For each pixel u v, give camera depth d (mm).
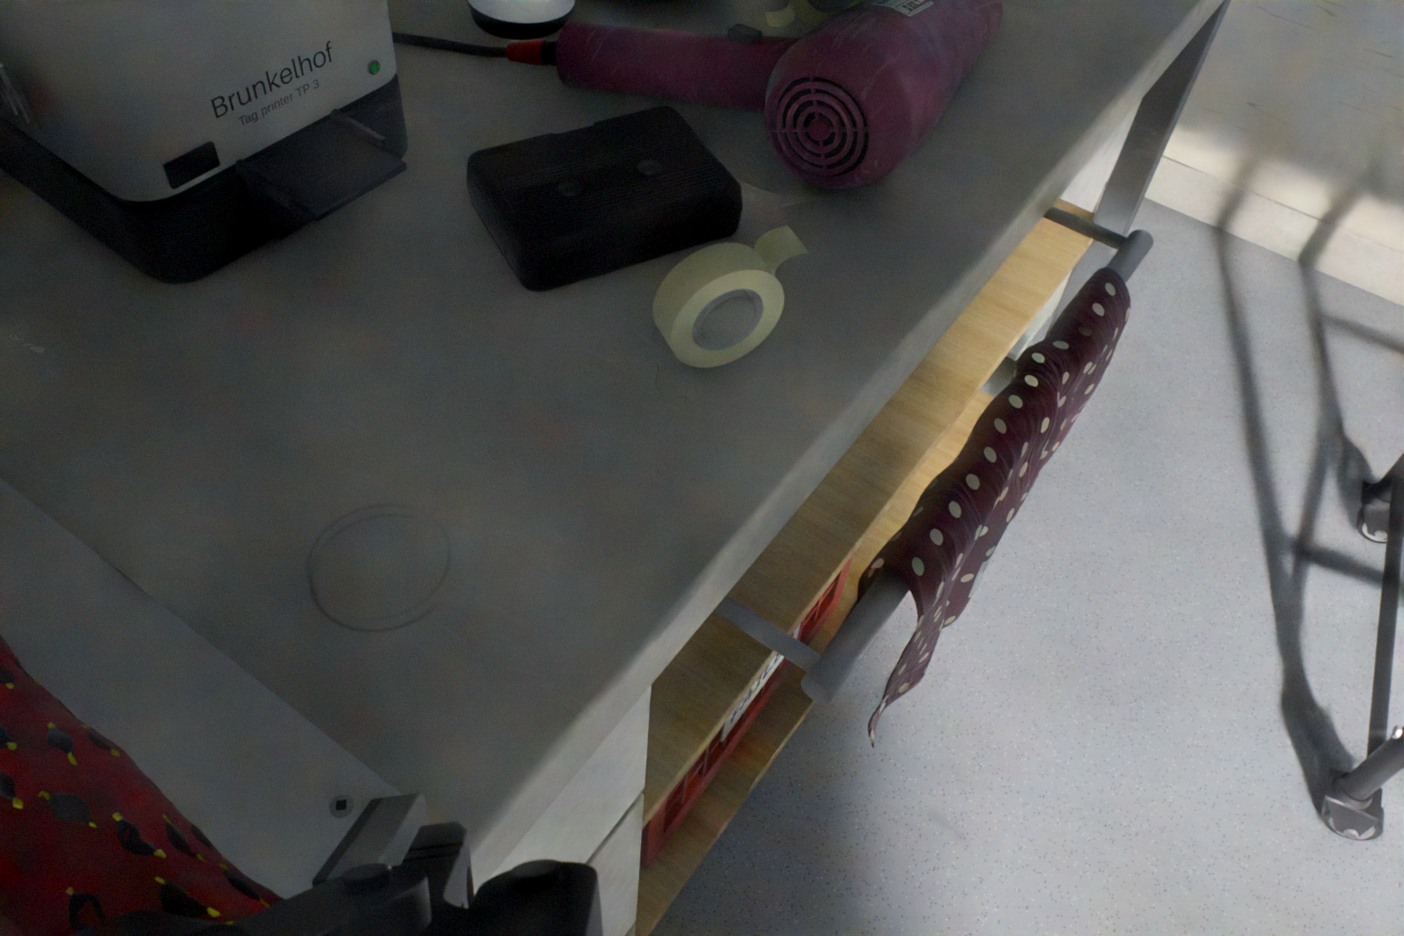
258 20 479
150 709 376
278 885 343
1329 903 1290
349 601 426
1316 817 1356
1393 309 1969
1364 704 1459
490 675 410
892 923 1245
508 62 668
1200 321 1917
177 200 491
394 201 579
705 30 705
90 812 148
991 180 622
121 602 402
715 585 458
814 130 559
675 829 1188
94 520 443
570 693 407
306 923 110
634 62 612
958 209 604
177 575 429
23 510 424
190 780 362
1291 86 1871
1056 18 741
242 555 436
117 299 521
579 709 403
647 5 720
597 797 559
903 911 1255
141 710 376
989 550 650
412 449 475
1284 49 1843
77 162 487
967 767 1369
